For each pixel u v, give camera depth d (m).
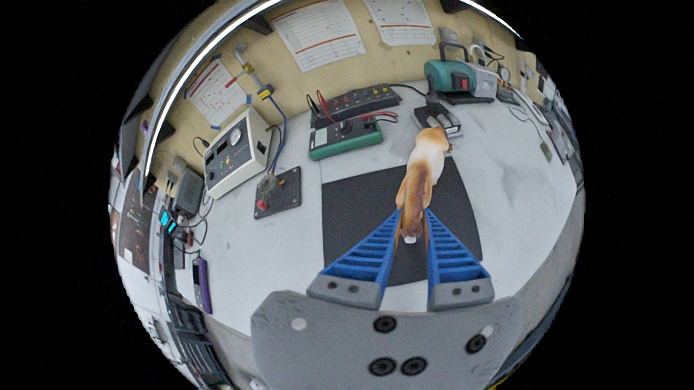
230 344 1.035
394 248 0.111
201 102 0.334
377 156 0.370
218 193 0.500
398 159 0.351
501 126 0.286
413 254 0.263
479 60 0.210
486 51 0.176
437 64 0.273
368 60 0.394
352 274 0.082
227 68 0.277
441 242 0.094
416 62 0.389
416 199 0.145
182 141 0.426
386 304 0.245
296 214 0.375
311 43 0.308
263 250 0.365
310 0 0.127
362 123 0.377
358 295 0.062
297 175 0.408
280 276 0.325
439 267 0.073
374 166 0.362
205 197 0.601
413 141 0.358
